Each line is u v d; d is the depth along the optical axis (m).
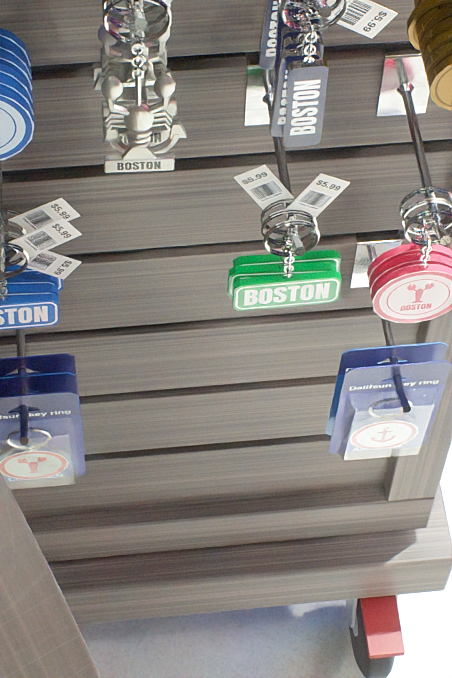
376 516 1.185
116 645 1.375
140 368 1.000
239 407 1.053
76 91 0.780
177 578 1.203
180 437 1.079
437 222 0.751
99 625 1.384
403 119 0.824
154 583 1.201
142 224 0.875
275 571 1.208
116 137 0.694
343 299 0.959
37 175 0.836
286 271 0.782
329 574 1.214
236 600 1.236
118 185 0.845
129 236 0.883
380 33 0.768
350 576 1.221
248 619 1.390
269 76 0.782
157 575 1.204
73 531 1.152
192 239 0.892
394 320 0.826
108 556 1.211
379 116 0.820
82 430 0.966
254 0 0.741
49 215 0.748
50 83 0.773
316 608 1.396
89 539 1.166
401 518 1.192
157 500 1.152
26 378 0.871
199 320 0.973
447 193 0.764
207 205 0.867
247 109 0.801
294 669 1.367
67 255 0.903
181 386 1.023
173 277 0.921
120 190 0.848
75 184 0.840
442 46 0.672
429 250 0.781
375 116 0.820
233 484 1.144
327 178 0.737
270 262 0.795
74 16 0.737
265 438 1.092
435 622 1.392
